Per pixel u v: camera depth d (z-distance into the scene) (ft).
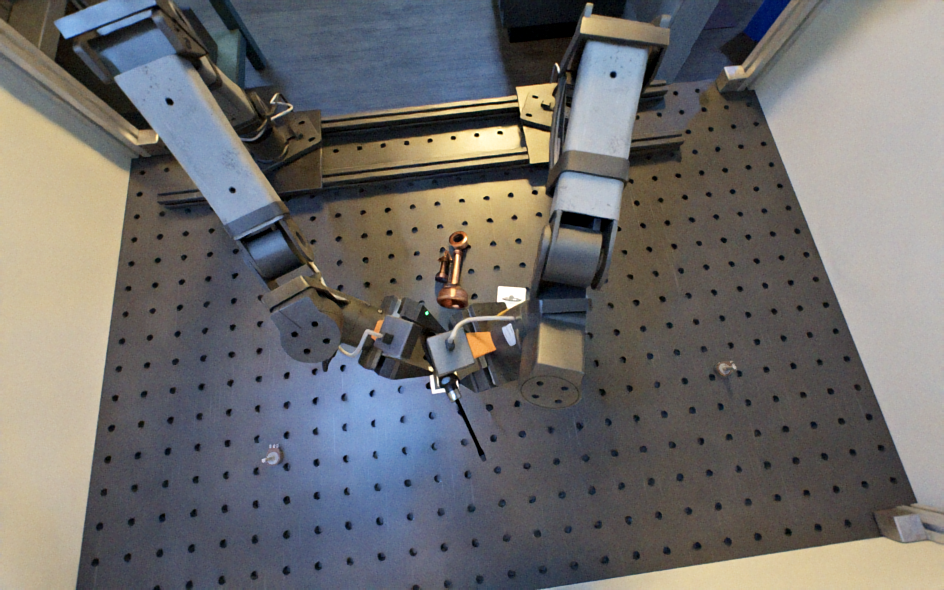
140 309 2.368
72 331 2.114
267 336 2.321
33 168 2.021
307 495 2.086
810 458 2.133
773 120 2.674
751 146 2.676
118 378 2.255
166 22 1.118
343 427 2.206
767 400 2.217
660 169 2.628
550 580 1.978
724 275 2.422
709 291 2.394
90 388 2.173
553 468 2.121
